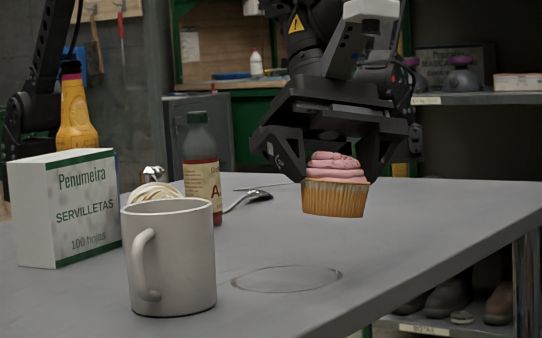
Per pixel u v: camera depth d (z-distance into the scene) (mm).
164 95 4971
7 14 4433
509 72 2916
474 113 3008
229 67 5481
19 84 4447
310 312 781
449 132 3071
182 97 4581
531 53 2863
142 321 787
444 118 3075
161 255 782
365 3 741
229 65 5481
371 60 1669
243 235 1128
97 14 4009
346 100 815
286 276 911
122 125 4064
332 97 810
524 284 1315
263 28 5748
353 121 813
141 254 752
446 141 3083
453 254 956
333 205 790
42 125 1470
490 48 2886
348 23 777
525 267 1311
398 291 856
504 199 1245
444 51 2923
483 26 2945
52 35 1371
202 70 5282
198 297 797
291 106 812
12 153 1487
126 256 807
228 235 1134
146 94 3952
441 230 1075
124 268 991
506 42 2907
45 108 1453
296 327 742
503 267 2837
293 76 847
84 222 1046
